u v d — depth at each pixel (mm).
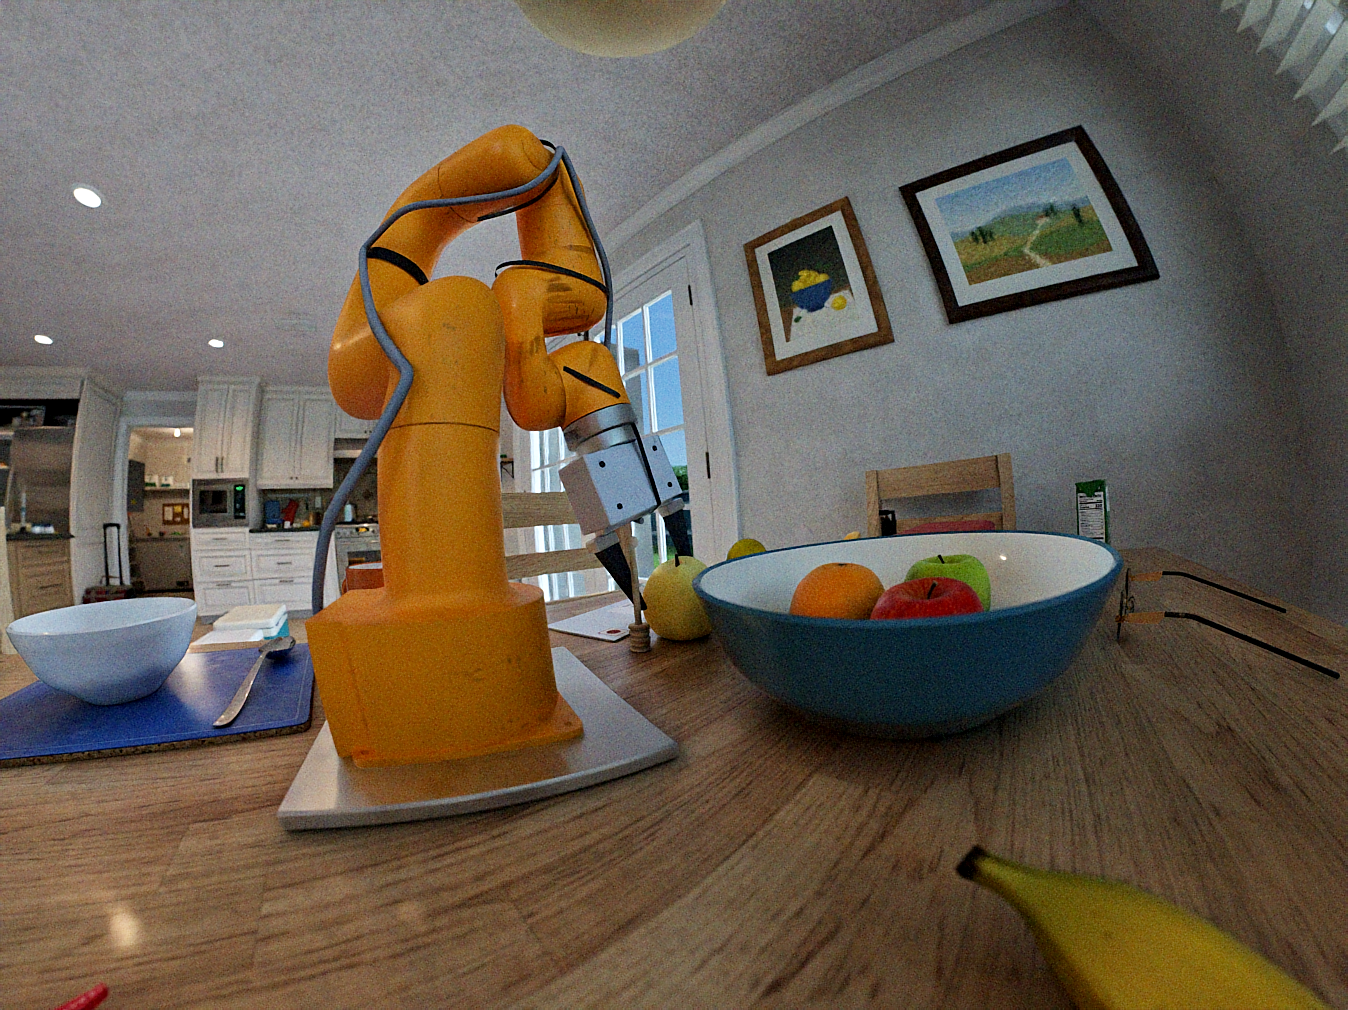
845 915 65
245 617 1384
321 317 2037
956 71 605
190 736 101
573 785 146
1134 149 327
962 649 104
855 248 1010
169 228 759
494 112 985
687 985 51
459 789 127
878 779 128
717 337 1441
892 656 117
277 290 1569
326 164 935
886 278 962
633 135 1221
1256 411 243
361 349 204
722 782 150
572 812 132
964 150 681
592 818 128
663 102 1051
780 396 1280
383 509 185
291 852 70
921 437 933
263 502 2903
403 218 264
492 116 1002
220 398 2244
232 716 132
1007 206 634
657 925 72
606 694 240
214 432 2202
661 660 329
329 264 1557
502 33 664
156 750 81
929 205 805
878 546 356
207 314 1442
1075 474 607
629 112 1093
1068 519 621
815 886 80
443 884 80
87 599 1125
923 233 831
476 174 245
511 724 174
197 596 1955
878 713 129
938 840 82
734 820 122
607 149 1290
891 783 122
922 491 864
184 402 2241
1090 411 569
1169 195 301
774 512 1308
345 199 1165
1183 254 317
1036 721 121
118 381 1522
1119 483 518
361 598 198
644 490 397
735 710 224
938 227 802
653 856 105
